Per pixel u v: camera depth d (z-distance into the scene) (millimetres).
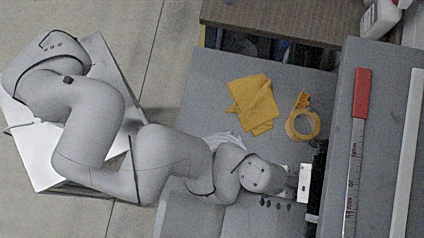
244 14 1183
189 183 786
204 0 1190
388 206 617
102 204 1939
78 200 1941
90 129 617
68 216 1924
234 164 850
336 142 636
